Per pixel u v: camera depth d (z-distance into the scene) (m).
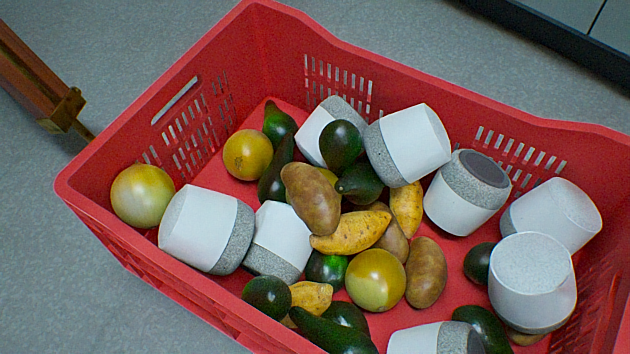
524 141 0.628
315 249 0.662
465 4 1.011
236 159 0.715
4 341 0.660
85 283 0.703
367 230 0.624
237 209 0.582
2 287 0.703
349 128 0.635
